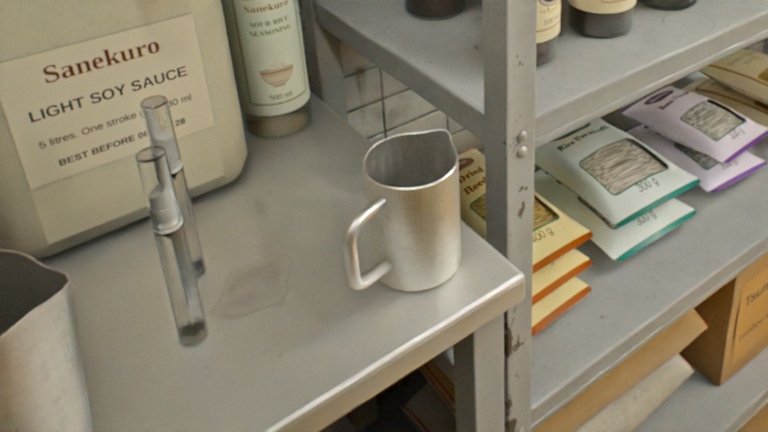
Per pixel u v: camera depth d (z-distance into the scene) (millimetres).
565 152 987
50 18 524
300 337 521
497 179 624
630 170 959
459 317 537
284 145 723
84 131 564
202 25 593
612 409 1050
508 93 579
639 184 937
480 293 554
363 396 499
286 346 514
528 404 750
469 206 856
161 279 571
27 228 565
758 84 1171
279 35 685
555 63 697
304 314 538
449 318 534
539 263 797
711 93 1246
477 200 866
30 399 401
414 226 528
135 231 618
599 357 823
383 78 981
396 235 532
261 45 682
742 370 1219
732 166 1072
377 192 523
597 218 957
